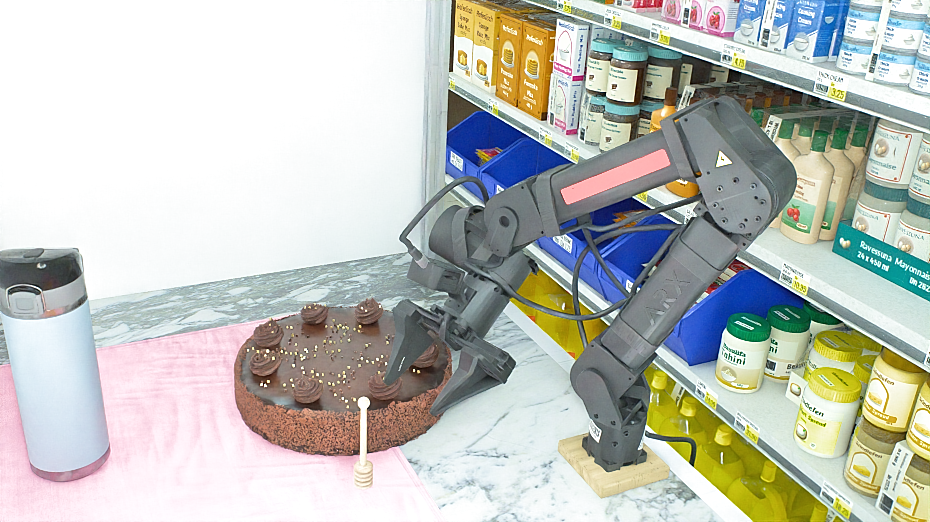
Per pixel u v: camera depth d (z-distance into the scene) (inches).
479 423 41.47
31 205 47.20
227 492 36.15
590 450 38.23
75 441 35.33
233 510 35.18
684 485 38.00
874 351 63.24
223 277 53.83
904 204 55.59
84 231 49.00
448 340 37.48
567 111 80.93
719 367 66.31
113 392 42.31
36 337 32.97
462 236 37.87
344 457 38.59
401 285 54.38
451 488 37.10
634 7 69.55
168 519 34.54
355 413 38.04
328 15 50.16
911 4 47.49
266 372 40.17
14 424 39.65
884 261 55.57
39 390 33.94
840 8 53.51
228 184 51.58
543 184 34.83
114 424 40.00
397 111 54.49
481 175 95.75
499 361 35.62
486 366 35.44
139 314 49.50
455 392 36.34
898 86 49.29
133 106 47.46
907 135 53.51
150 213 50.23
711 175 30.19
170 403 41.70
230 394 42.62
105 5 44.87
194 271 52.84
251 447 38.93
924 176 52.28
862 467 54.90
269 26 48.94
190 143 49.63
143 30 46.14
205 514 34.90
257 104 50.42
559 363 47.00
